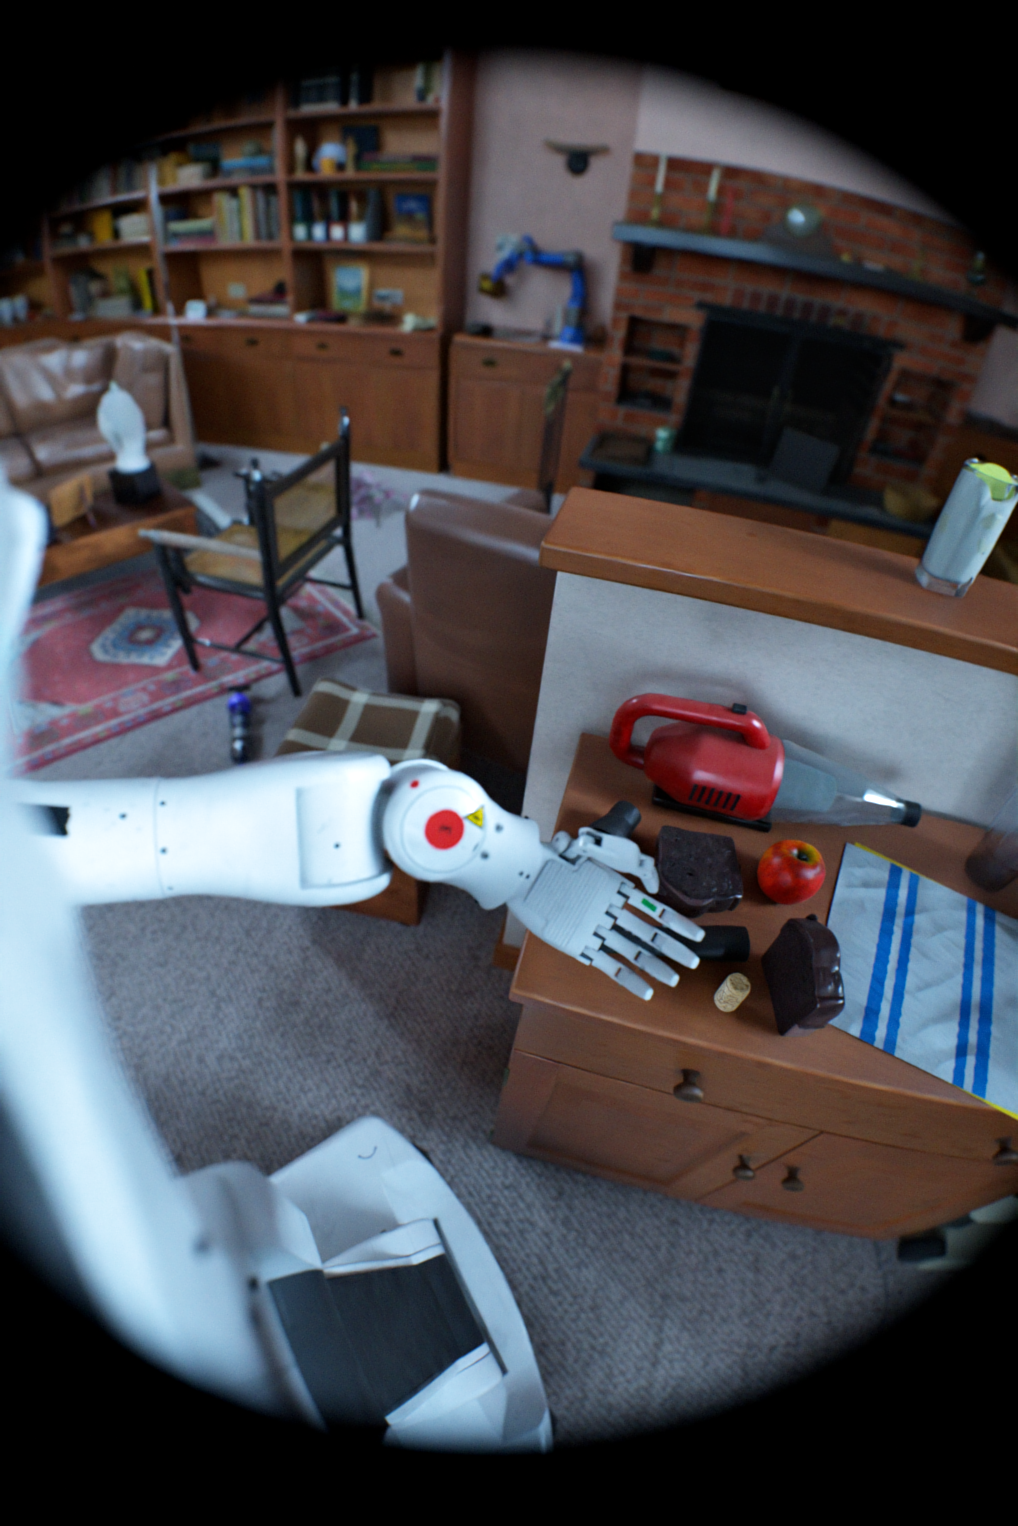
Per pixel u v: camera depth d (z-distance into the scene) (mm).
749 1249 1028
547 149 2709
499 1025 1328
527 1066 755
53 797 348
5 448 2797
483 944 1466
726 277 2463
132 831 353
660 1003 590
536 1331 928
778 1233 1047
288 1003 1330
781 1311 945
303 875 403
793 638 708
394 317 3457
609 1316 948
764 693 768
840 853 738
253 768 394
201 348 3450
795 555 720
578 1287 981
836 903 682
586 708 864
